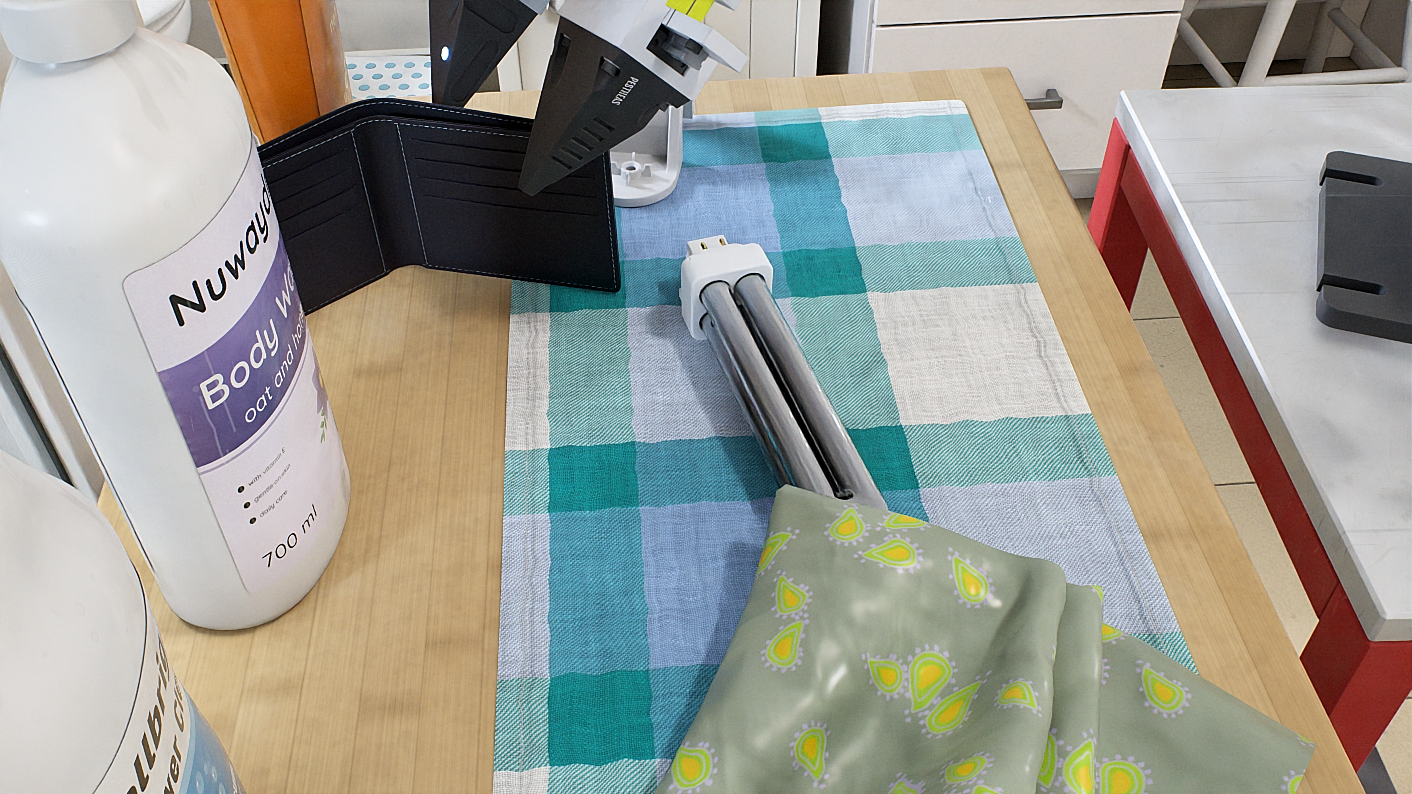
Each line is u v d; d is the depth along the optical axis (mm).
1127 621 428
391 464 484
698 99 666
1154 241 659
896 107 657
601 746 396
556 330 536
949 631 396
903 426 494
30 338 600
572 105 459
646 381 513
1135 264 748
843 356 523
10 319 582
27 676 243
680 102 463
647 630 427
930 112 653
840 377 514
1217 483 1546
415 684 414
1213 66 1924
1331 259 576
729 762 363
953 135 638
